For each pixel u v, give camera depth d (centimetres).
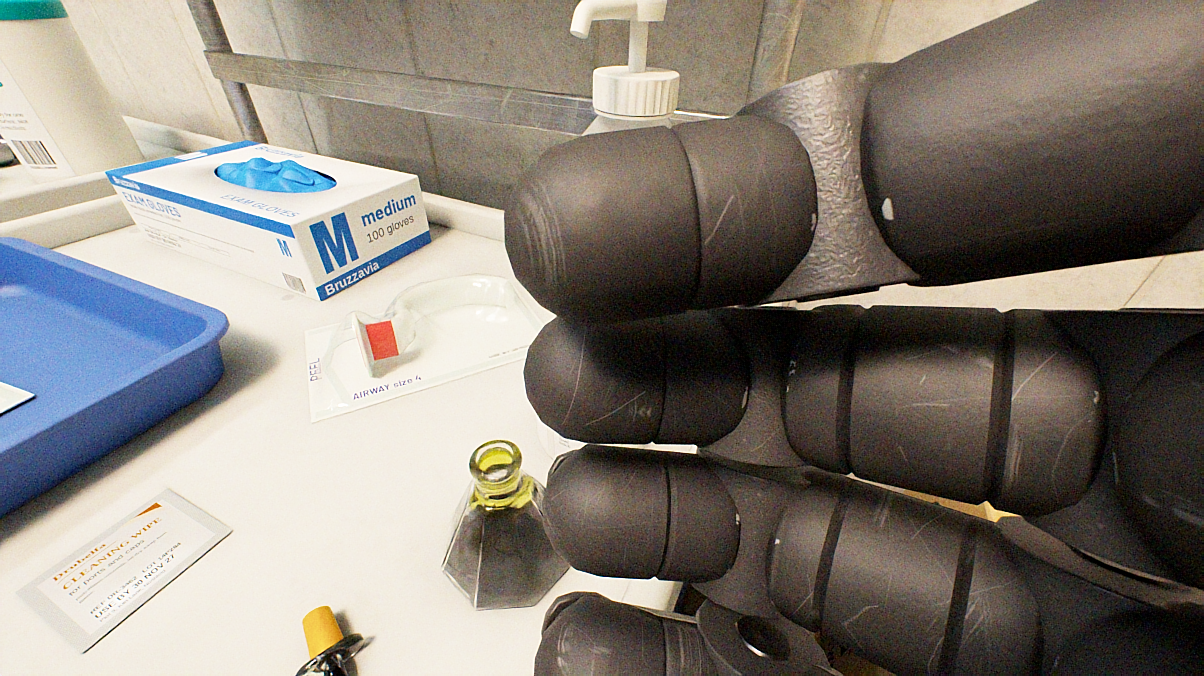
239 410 27.2
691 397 7.0
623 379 6.9
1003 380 5.4
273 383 29.1
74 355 30.3
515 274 5.2
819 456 6.8
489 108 34.8
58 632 17.7
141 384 23.6
